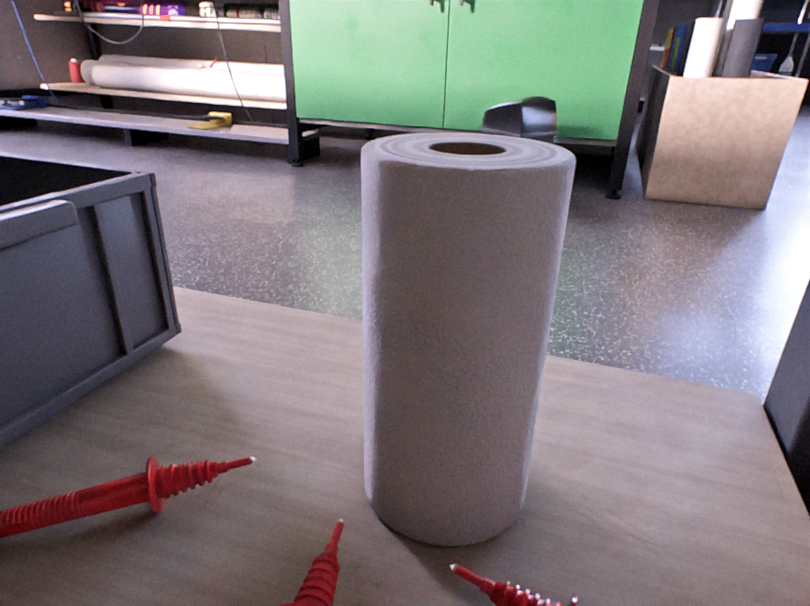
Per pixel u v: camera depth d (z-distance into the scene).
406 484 0.328
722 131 1.658
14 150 2.186
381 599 0.309
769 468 0.416
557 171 0.258
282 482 0.387
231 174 1.951
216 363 0.525
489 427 0.305
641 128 2.548
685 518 0.369
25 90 2.714
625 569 0.331
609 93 1.668
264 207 1.586
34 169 0.519
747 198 1.706
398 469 0.327
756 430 0.456
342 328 0.595
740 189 1.702
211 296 0.659
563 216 0.280
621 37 1.604
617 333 0.943
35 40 2.766
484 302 0.270
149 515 0.358
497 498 0.333
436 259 0.263
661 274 1.197
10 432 0.402
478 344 0.280
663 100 1.753
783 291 1.129
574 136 1.745
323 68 1.918
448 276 0.265
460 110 1.825
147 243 0.502
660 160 1.739
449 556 0.335
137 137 2.374
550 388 0.502
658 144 1.723
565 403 0.481
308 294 1.052
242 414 0.455
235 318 0.610
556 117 1.575
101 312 0.466
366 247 0.296
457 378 0.288
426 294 0.272
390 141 0.305
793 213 1.671
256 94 2.446
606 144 1.744
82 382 0.453
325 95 1.954
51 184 0.520
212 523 0.353
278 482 0.386
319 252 1.263
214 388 0.487
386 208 0.268
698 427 0.457
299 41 1.908
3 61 2.641
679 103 1.664
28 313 0.406
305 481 0.388
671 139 1.707
